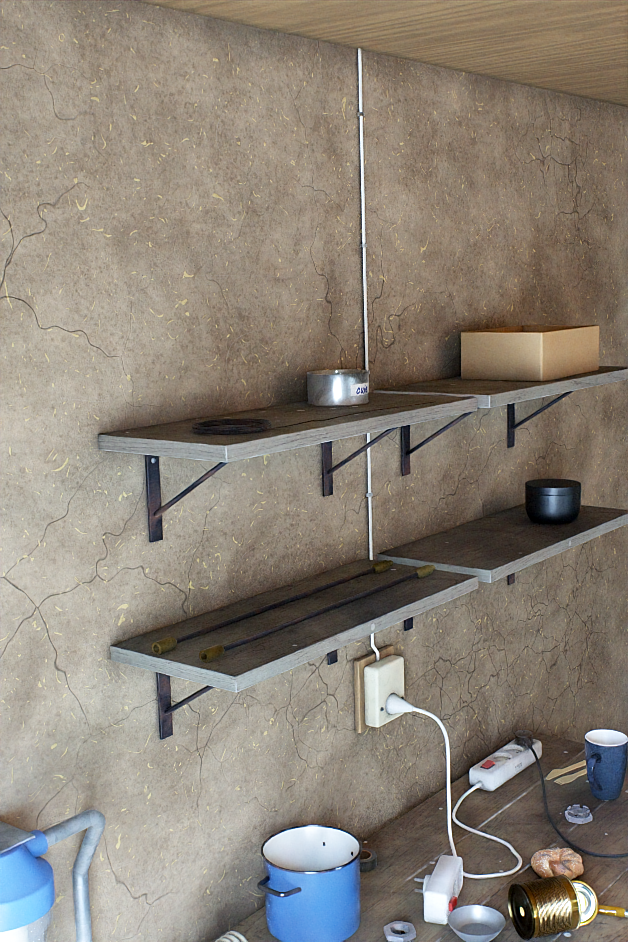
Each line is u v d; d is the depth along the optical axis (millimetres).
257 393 1894
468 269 2359
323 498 2051
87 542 1640
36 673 1589
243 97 1812
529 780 2428
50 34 1521
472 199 2351
